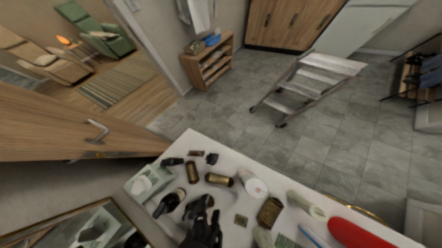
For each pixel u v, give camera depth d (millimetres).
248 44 2096
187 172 435
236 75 1826
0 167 291
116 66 2548
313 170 1014
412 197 840
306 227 323
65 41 2261
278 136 1217
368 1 1094
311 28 1458
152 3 808
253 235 345
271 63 1860
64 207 278
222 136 1307
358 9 1160
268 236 323
